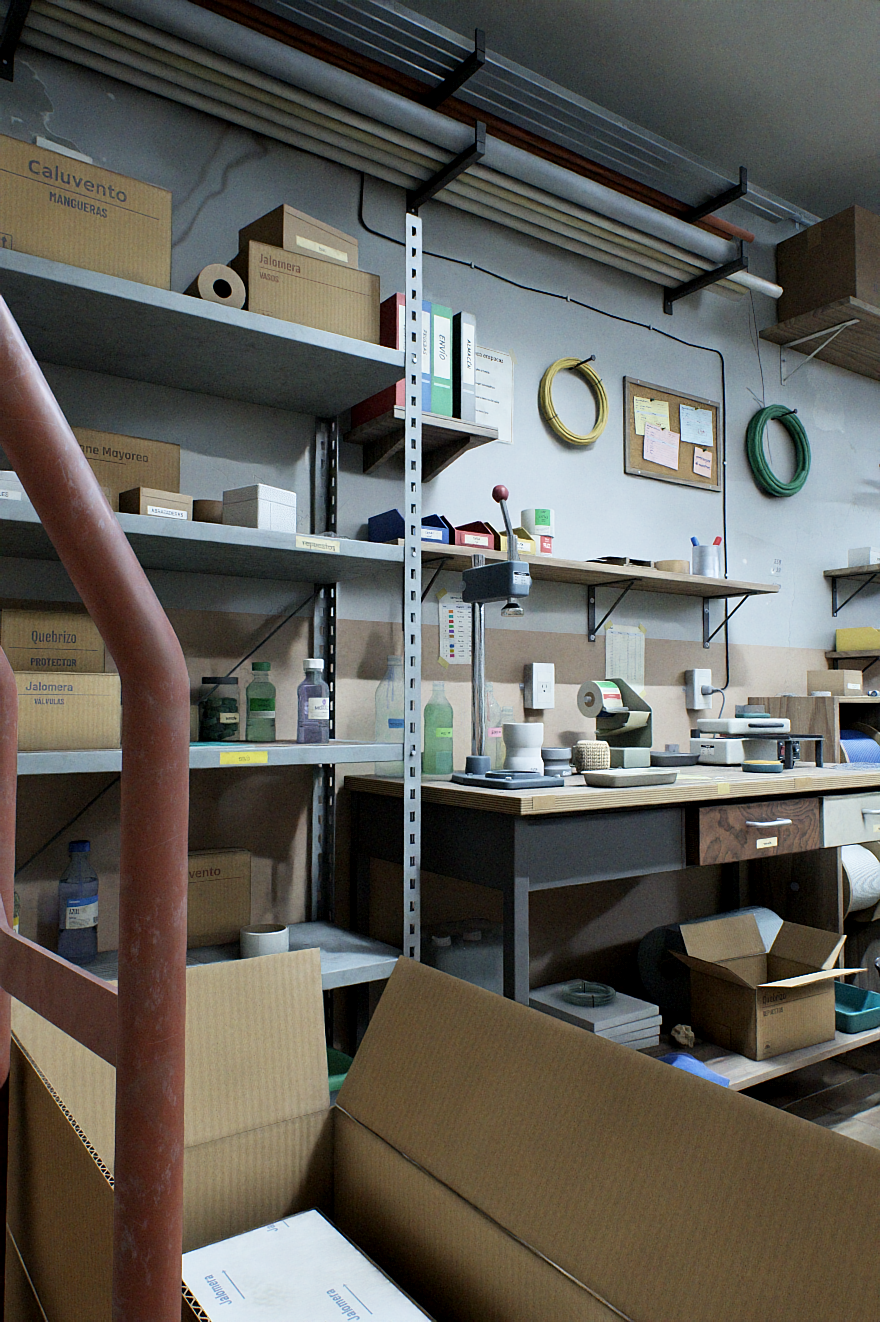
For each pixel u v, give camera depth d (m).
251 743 1.681
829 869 2.566
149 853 0.338
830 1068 2.452
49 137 1.726
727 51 2.350
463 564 2.109
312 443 2.015
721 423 2.807
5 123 1.683
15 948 0.451
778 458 2.962
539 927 2.324
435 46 1.967
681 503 2.690
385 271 2.140
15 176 1.395
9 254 1.331
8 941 0.459
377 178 2.137
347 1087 0.885
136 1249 0.331
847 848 2.750
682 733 2.654
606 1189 0.633
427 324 1.956
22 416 0.327
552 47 2.336
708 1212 0.575
